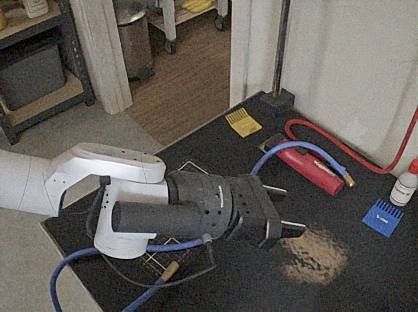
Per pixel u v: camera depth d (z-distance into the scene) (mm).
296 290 662
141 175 471
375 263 693
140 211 447
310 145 816
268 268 688
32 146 1962
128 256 493
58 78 2048
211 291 661
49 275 1516
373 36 742
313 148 818
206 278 676
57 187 454
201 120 2080
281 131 908
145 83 2284
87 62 2002
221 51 2492
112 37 1842
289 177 819
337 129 934
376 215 753
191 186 511
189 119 2085
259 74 1046
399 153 754
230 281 673
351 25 766
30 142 1980
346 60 817
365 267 688
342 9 763
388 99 788
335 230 737
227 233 562
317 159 800
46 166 463
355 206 772
